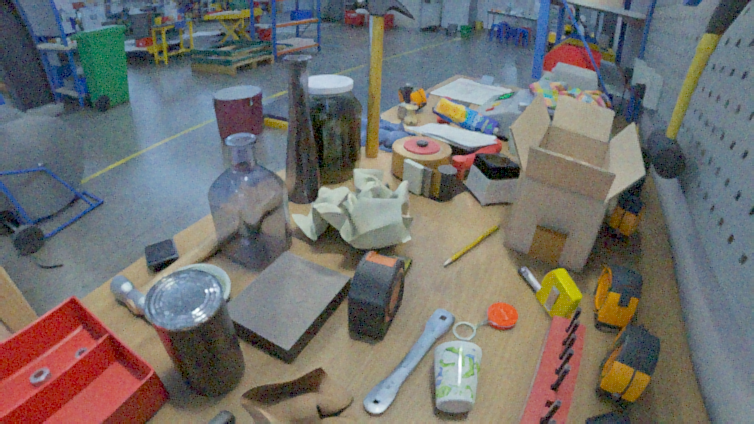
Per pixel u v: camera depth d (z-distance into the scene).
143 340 0.390
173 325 0.285
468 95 1.250
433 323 0.433
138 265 0.500
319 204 0.525
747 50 0.391
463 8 9.425
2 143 1.518
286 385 0.325
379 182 0.610
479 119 0.886
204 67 4.983
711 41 0.397
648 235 0.597
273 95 3.927
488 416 0.335
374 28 0.674
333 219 0.524
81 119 3.525
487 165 0.639
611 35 2.721
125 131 3.128
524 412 0.305
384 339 0.422
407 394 0.360
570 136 0.675
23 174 1.637
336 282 0.463
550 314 0.447
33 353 0.334
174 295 0.314
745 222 0.303
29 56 3.425
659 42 0.838
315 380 0.350
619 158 0.521
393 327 0.437
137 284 0.467
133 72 5.480
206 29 10.261
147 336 0.396
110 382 0.329
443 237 0.587
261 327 0.397
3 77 3.317
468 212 0.648
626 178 0.443
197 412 0.323
